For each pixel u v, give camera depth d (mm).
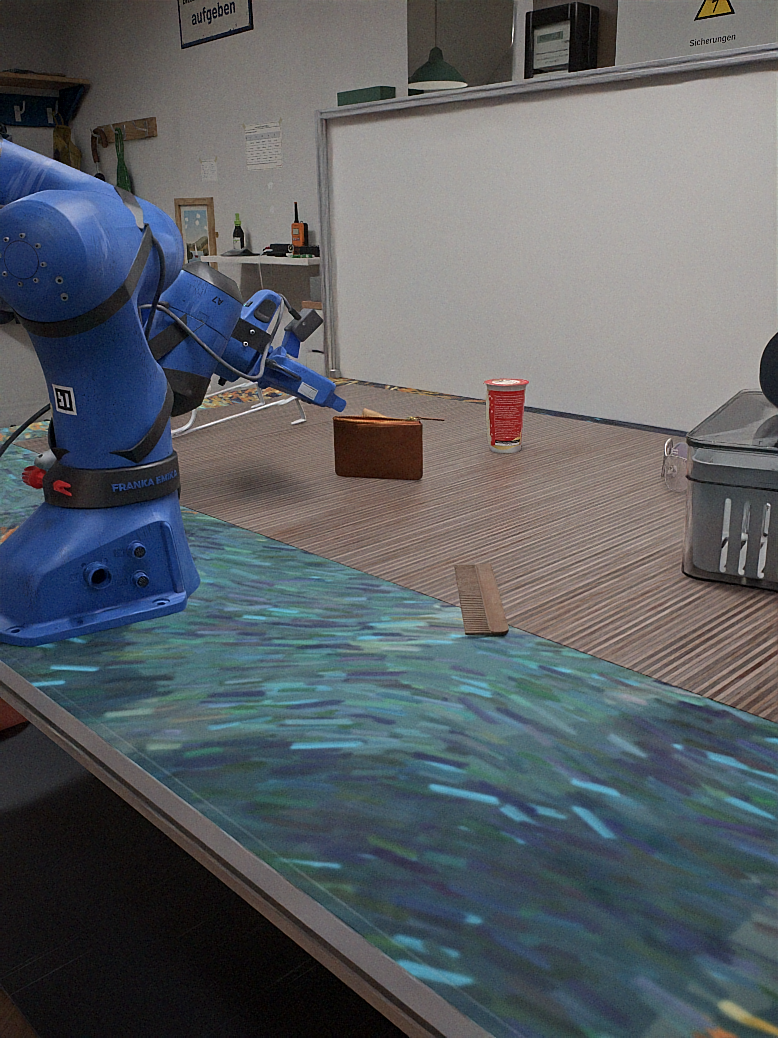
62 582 872
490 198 1827
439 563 1032
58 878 1450
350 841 575
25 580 863
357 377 2221
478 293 1900
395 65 2705
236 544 1108
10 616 881
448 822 592
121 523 896
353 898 527
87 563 881
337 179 2122
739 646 821
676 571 995
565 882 536
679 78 1505
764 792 616
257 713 727
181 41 3409
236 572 1020
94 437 880
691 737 682
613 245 1656
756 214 1465
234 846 582
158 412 907
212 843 604
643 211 1601
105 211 815
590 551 1059
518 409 1482
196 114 3451
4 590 881
